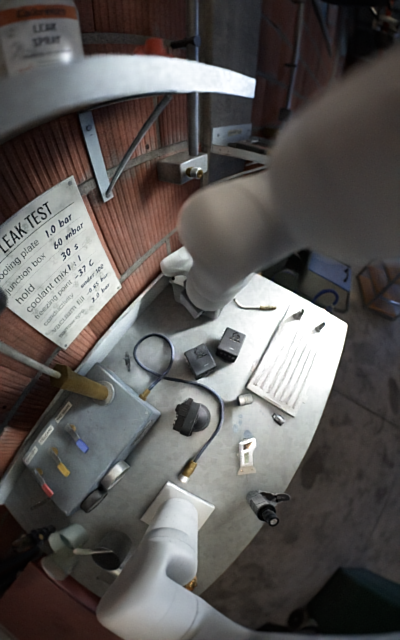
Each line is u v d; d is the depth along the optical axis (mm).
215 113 345
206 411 435
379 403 1168
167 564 112
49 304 307
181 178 351
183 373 486
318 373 478
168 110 269
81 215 277
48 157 171
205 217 100
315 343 509
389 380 1255
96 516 295
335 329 543
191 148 338
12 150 122
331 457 1017
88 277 366
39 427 351
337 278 811
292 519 820
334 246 58
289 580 530
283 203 61
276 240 111
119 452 305
